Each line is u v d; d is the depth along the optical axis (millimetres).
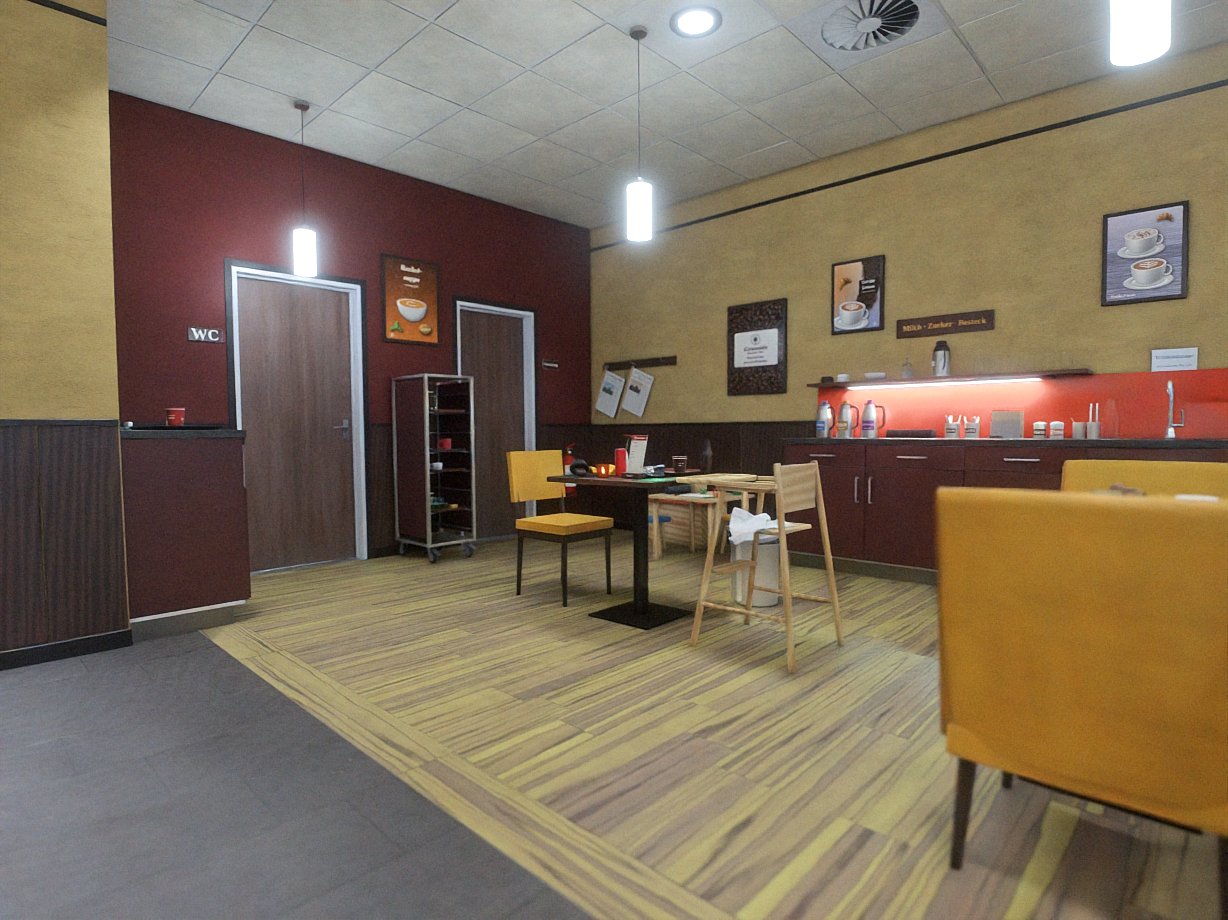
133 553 3039
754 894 1377
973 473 3848
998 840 1544
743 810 1690
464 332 5796
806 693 2445
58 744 2042
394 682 2578
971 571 1335
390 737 2109
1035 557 1239
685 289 5905
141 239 3969
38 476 2756
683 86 3899
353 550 5134
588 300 6720
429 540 4874
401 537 5228
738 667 2723
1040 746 1296
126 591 2995
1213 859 1449
